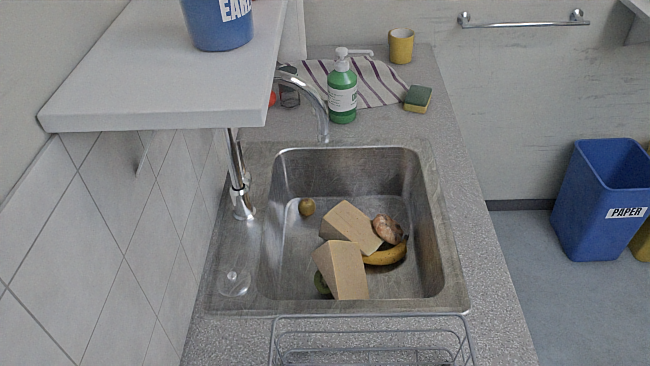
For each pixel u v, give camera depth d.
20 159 0.419
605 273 1.965
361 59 1.559
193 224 0.884
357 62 1.458
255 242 0.983
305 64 1.496
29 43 0.435
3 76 0.400
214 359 0.795
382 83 1.441
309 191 1.307
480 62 1.721
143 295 0.655
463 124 1.914
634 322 1.792
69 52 0.500
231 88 0.458
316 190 1.304
